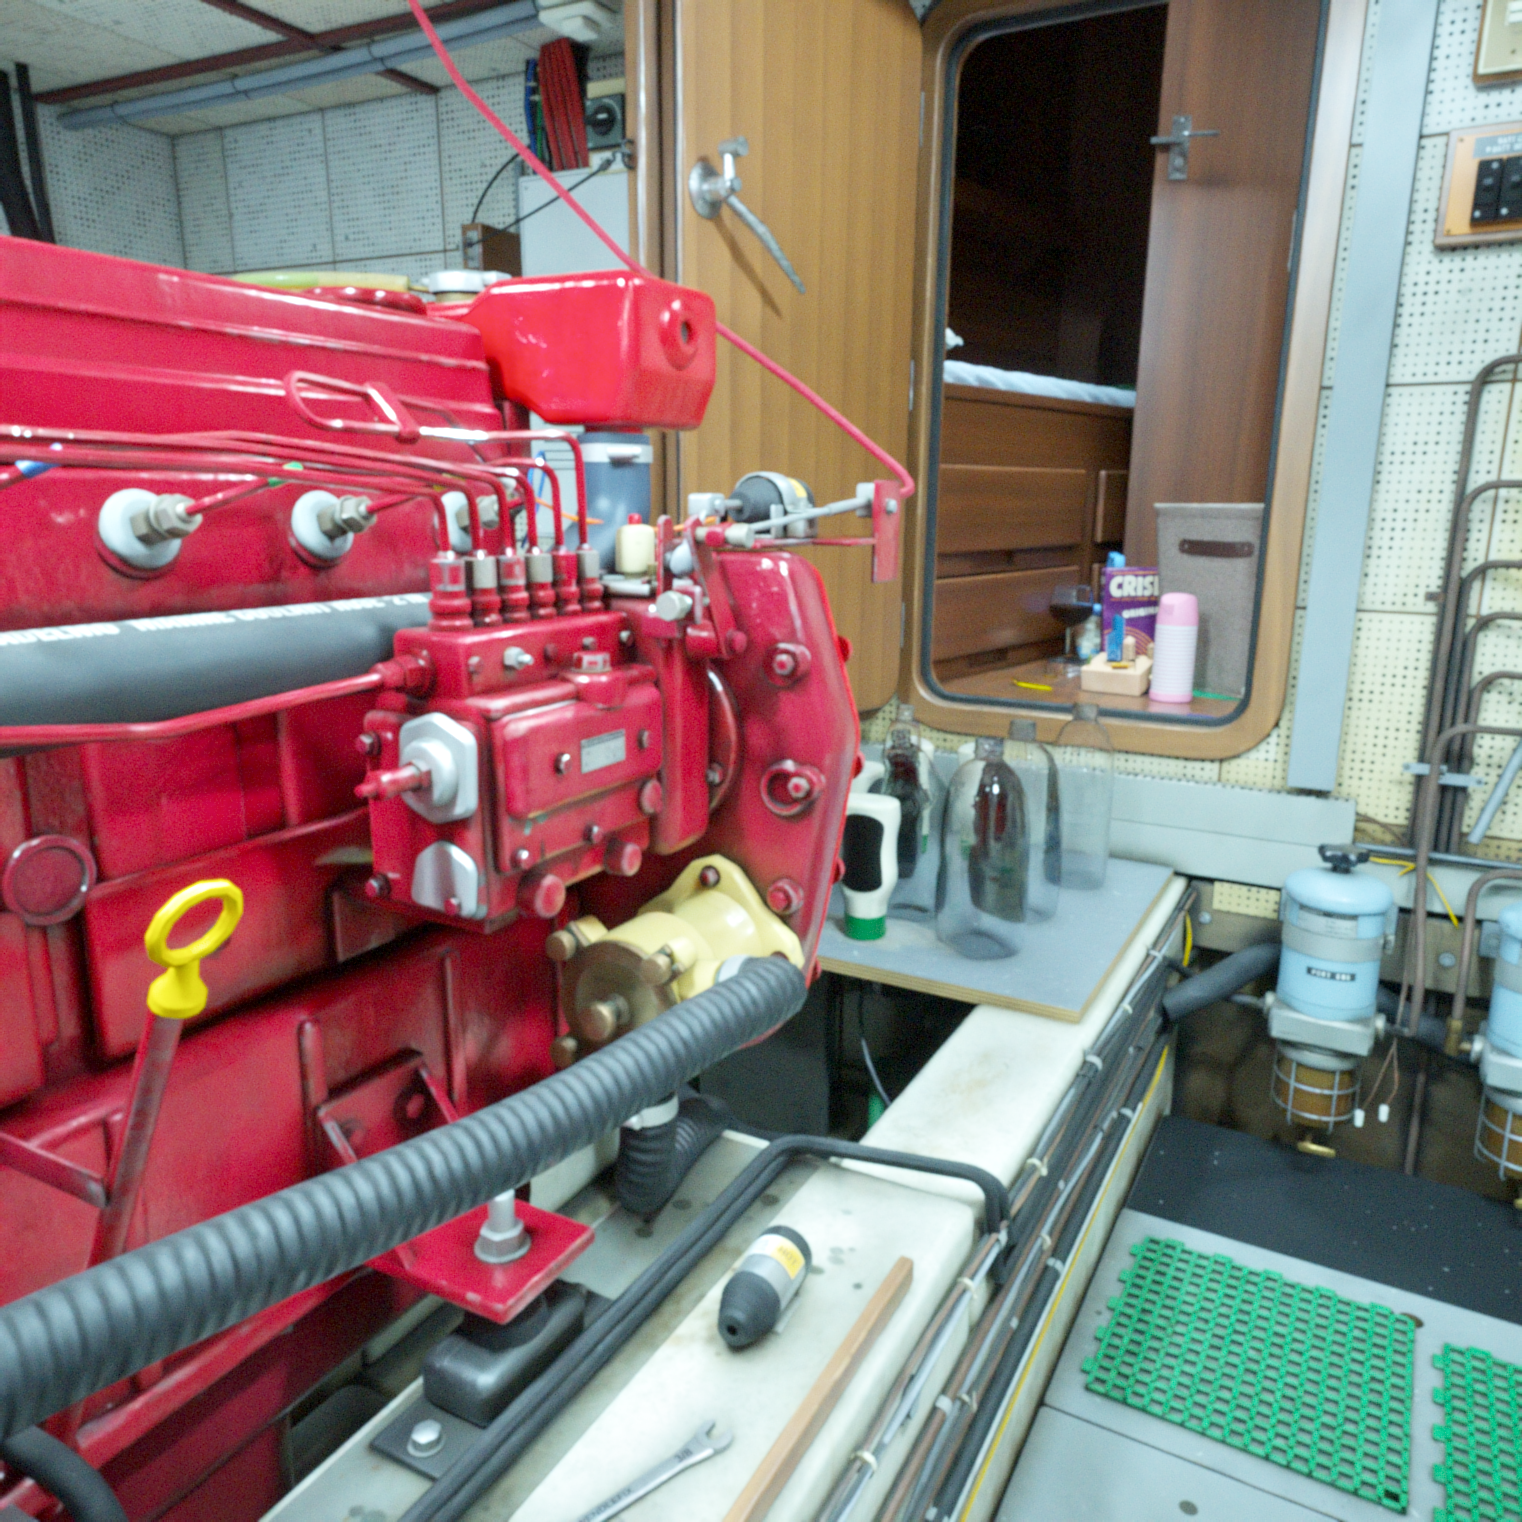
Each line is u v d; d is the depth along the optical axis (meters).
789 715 0.845
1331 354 1.633
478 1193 0.542
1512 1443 1.211
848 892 1.493
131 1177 0.521
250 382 0.715
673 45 1.372
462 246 2.095
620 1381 0.753
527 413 0.944
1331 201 1.587
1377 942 1.581
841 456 1.725
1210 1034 1.890
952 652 2.304
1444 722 1.637
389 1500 0.666
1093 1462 1.173
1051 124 3.775
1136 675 2.155
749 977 0.722
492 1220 0.728
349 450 0.625
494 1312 0.687
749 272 1.517
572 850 0.750
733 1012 0.692
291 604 0.736
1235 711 1.793
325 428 0.618
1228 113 2.464
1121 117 3.798
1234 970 1.694
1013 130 3.606
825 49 1.567
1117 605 2.424
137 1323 0.424
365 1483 0.677
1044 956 1.457
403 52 1.952
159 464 0.521
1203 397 2.587
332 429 0.622
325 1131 0.732
